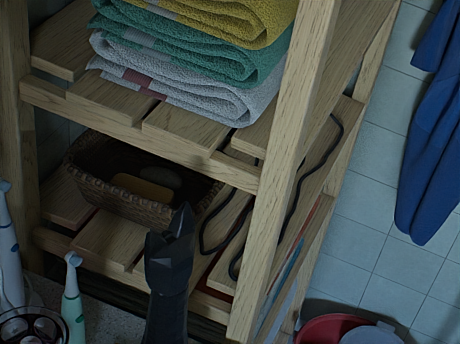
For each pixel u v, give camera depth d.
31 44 0.859
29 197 0.970
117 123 0.833
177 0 0.772
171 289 0.752
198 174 1.111
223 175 0.838
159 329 0.797
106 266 1.011
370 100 1.471
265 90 0.849
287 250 1.089
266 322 1.307
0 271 0.771
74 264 0.759
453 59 1.249
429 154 1.374
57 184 1.062
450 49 1.235
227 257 1.048
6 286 0.889
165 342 0.811
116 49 0.823
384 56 1.400
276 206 0.833
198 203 1.002
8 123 0.873
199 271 1.016
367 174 1.594
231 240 1.074
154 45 0.808
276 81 0.875
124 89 0.845
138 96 0.843
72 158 1.015
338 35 1.062
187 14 0.773
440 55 1.243
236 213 1.115
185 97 0.841
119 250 1.006
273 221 0.850
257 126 0.861
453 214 1.596
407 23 1.343
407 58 1.388
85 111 0.836
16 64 0.820
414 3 1.315
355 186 1.625
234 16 0.771
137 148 1.113
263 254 0.891
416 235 1.456
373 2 1.164
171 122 0.825
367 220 1.679
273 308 1.333
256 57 0.791
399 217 1.525
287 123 0.753
